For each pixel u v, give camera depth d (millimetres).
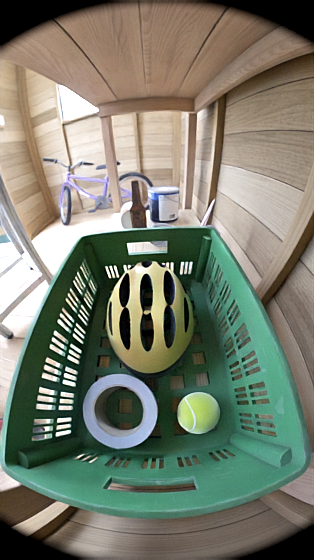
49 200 1344
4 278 789
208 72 168
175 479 78
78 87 200
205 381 243
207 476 75
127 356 201
